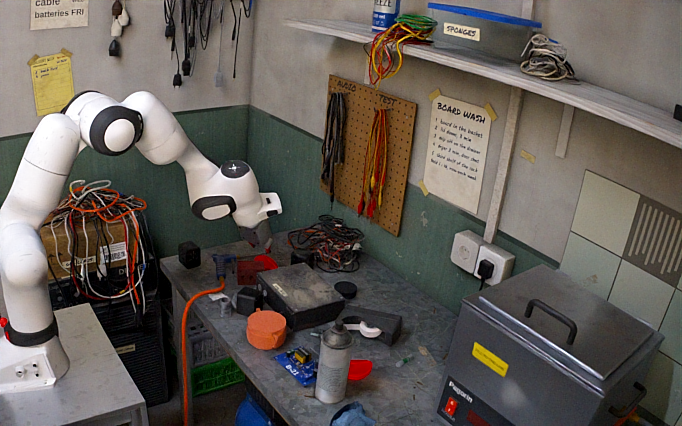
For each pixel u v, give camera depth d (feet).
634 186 3.263
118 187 6.924
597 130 3.439
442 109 4.654
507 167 4.137
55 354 3.964
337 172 6.031
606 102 2.776
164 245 7.644
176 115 6.982
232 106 7.373
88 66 6.083
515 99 3.935
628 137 3.235
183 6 6.325
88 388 3.948
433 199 4.966
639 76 3.059
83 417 3.662
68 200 6.177
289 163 6.913
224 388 7.778
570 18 3.407
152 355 6.908
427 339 4.603
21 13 5.361
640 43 2.988
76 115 3.578
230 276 5.334
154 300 6.510
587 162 3.563
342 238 5.652
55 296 5.877
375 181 5.302
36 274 3.392
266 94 7.081
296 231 6.099
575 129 3.596
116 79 6.347
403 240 5.413
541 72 3.351
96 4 5.819
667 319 3.139
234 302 4.940
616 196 3.392
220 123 7.380
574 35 3.417
